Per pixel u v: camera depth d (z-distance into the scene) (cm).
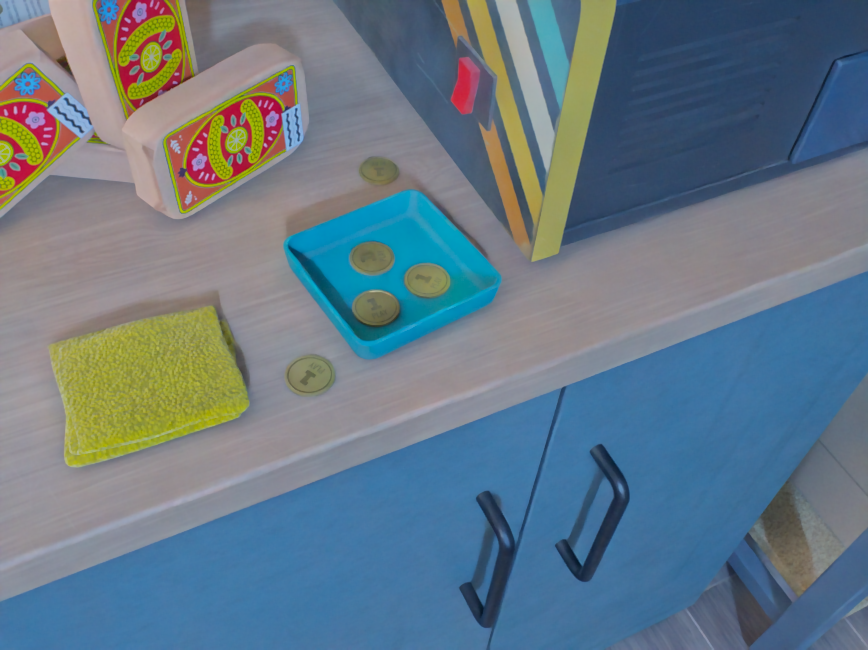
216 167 46.7
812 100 47.5
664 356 50.0
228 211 47.9
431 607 64.3
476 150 47.5
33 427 38.5
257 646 54.9
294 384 40.5
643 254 47.4
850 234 49.3
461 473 49.5
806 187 51.7
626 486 53.9
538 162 41.5
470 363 42.0
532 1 37.5
